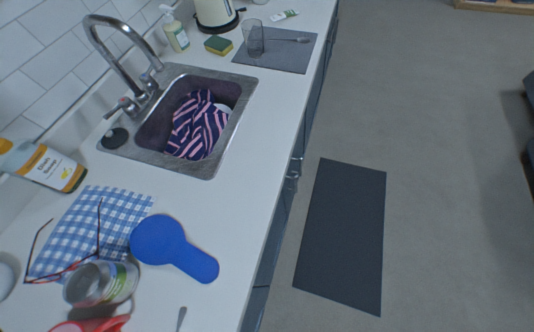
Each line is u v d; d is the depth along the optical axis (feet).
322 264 4.111
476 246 4.201
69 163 1.896
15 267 1.677
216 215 1.827
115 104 2.510
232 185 1.961
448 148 5.317
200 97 2.939
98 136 2.293
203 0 2.838
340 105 6.141
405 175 4.998
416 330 3.599
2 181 1.760
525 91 5.969
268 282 3.331
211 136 2.432
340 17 8.410
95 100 2.292
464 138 5.446
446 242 4.252
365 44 7.505
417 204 4.648
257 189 1.934
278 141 2.186
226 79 2.661
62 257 1.699
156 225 1.780
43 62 1.904
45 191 1.992
